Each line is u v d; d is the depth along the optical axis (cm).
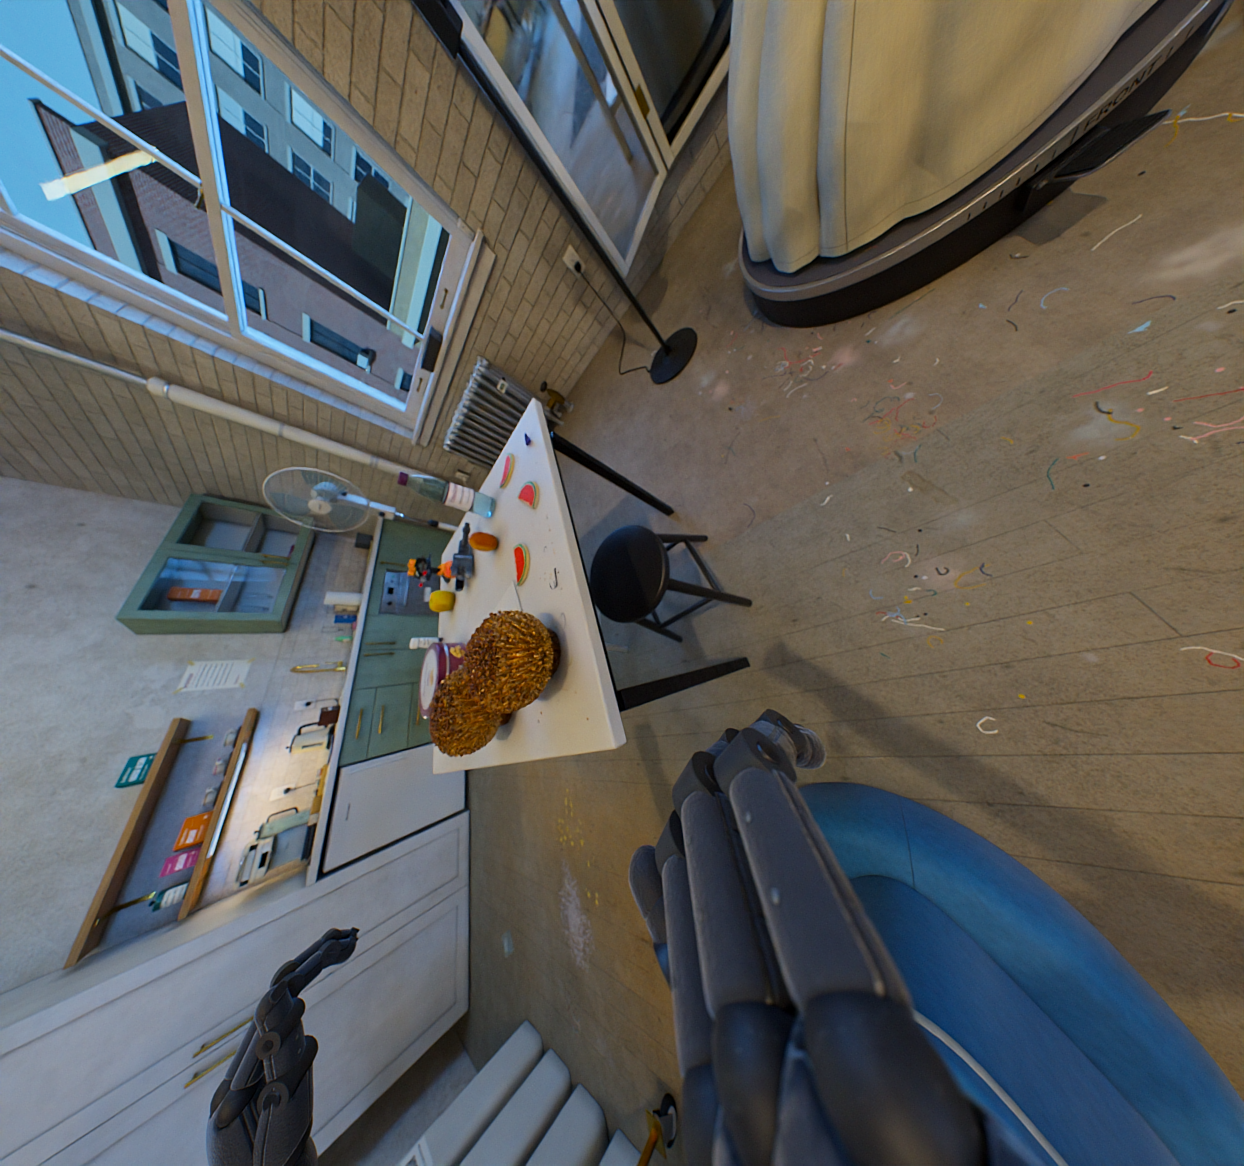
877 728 64.6
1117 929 42.8
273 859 164.6
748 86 59.4
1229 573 41.2
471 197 119.9
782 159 61.0
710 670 65.2
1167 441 46.0
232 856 168.5
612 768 119.5
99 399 151.3
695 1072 5.5
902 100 49.5
